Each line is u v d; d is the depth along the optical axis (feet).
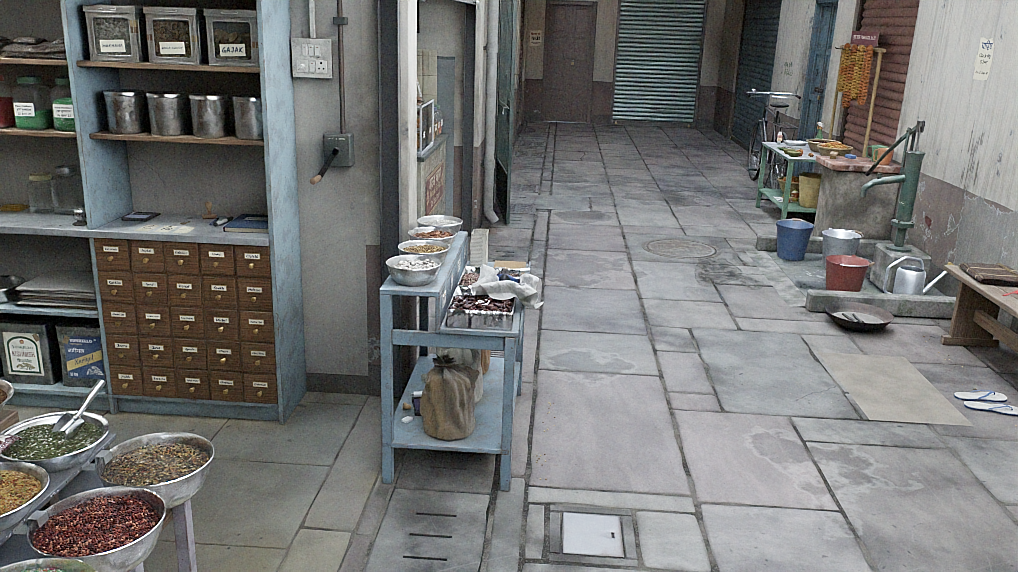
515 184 30.462
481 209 24.177
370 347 12.913
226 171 12.220
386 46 11.509
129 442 6.431
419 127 18.436
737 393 13.687
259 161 12.143
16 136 12.265
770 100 35.997
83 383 12.319
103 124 11.538
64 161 12.333
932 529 10.121
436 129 20.875
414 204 12.648
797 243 21.309
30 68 11.949
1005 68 17.036
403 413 11.289
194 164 12.220
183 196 12.378
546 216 25.665
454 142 22.219
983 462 11.742
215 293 11.552
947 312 17.525
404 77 11.643
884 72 24.015
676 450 11.782
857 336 16.451
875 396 13.715
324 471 10.927
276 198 11.289
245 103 11.023
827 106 28.272
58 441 6.149
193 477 6.026
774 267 20.866
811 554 9.549
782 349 15.635
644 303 17.965
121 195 12.113
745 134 41.475
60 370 12.547
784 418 12.867
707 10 47.329
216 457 11.176
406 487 10.649
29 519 5.369
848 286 18.115
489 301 10.394
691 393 13.670
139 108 11.309
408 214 12.234
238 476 10.739
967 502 10.729
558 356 14.948
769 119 36.003
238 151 12.119
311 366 13.076
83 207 11.983
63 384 12.350
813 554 9.550
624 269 20.390
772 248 22.352
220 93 11.385
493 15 22.050
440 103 21.935
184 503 6.650
